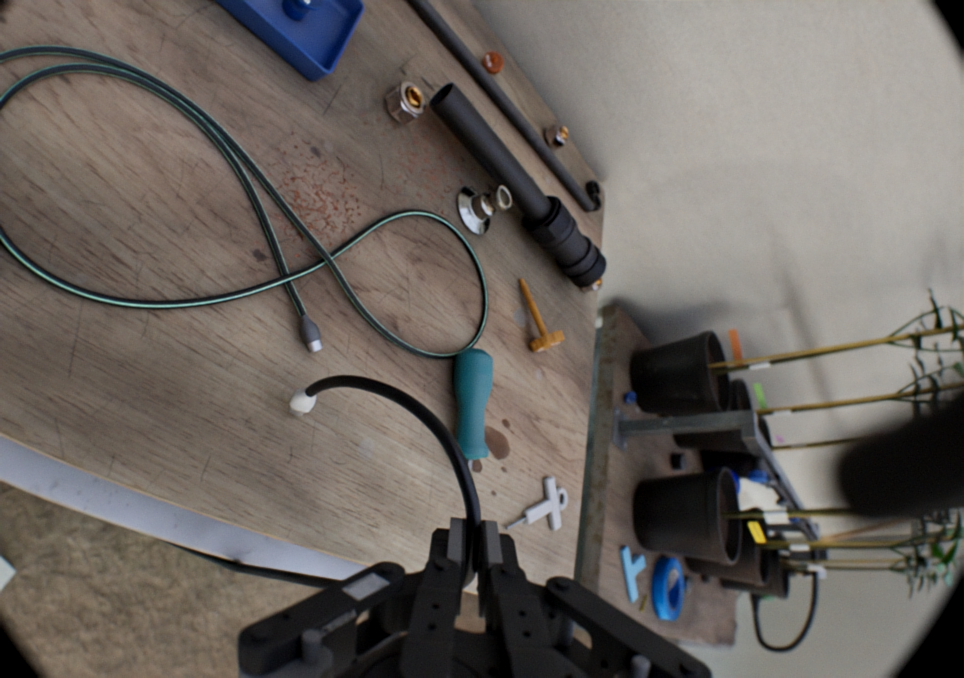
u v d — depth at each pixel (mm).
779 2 512
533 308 521
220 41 309
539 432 506
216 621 949
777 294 941
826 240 795
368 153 397
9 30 207
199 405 260
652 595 908
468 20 566
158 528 300
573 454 550
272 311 305
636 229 880
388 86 432
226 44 313
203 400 262
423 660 107
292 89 349
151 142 264
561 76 663
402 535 347
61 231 222
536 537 467
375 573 154
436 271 432
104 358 228
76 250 226
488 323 476
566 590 153
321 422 316
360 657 140
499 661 119
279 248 312
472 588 388
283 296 313
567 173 652
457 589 149
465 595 1504
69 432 209
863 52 527
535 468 488
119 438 226
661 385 963
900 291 847
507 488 448
